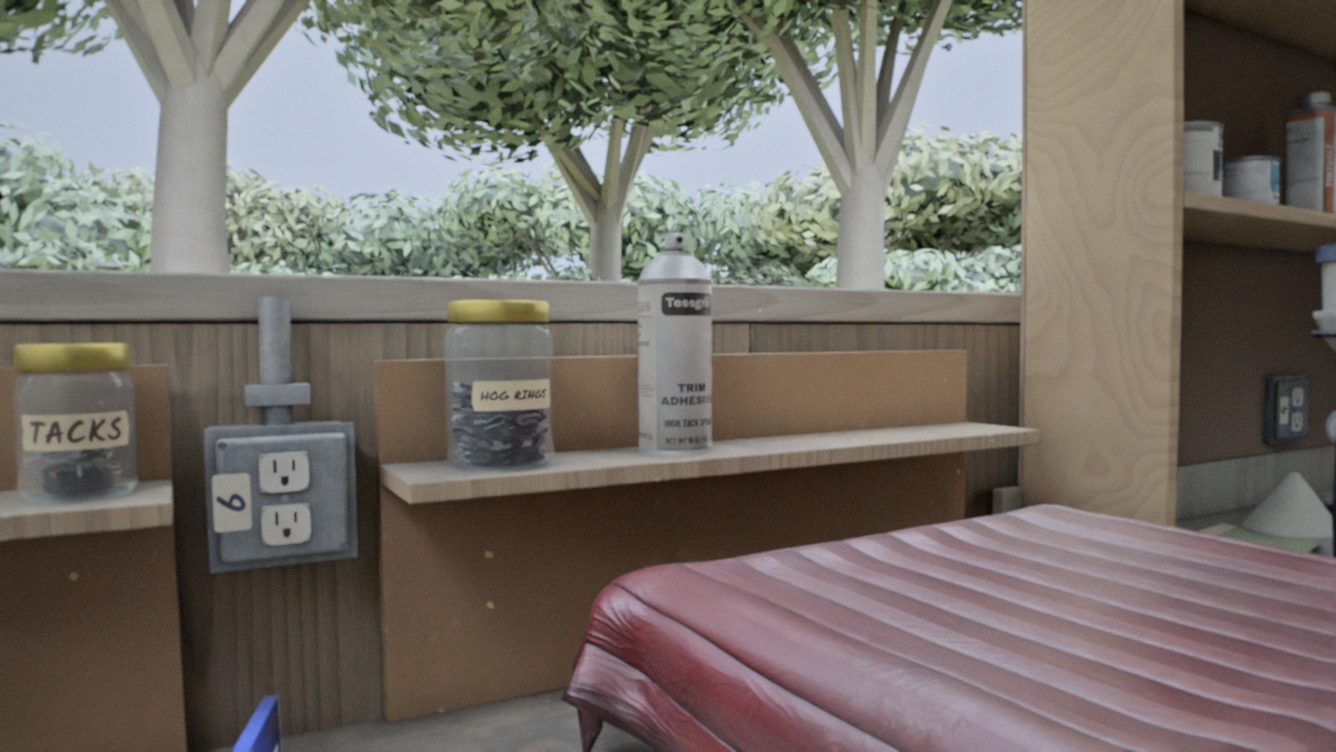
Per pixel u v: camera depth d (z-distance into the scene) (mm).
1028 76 1059
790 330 960
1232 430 1320
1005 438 928
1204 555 650
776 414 911
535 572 791
